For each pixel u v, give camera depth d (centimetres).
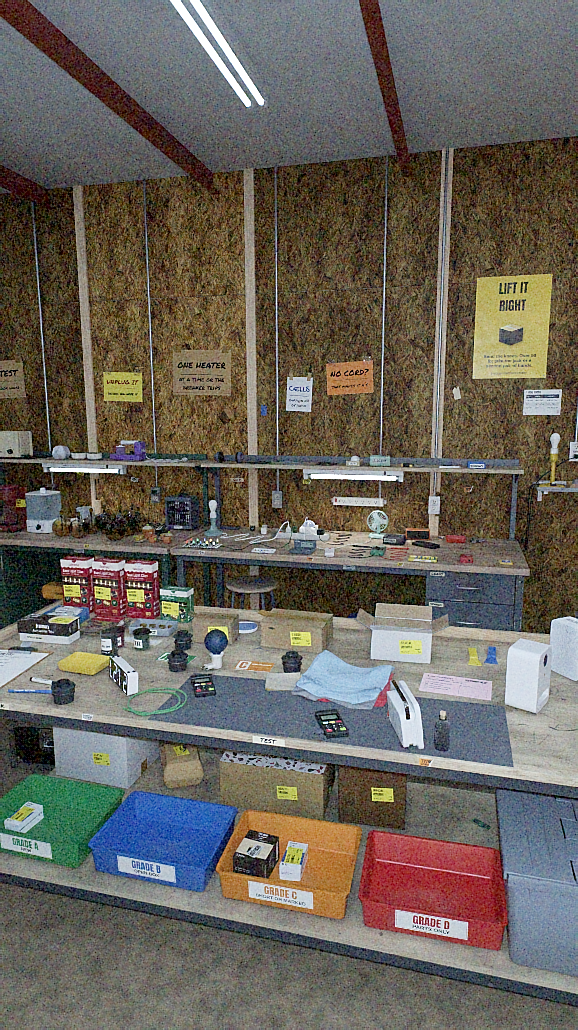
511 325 384.4
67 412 470.0
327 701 193.9
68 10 242.9
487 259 381.9
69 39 262.1
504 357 388.3
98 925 219.7
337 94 309.4
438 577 346.2
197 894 201.2
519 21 251.3
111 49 269.5
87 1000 192.6
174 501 431.5
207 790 254.6
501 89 305.7
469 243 382.9
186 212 422.9
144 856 203.7
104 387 458.9
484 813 239.8
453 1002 191.3
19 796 241.5
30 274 458.8
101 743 256.1
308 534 400.9
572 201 365.8
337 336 411.6
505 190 373.4
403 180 386.3
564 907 168.1
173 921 221.2
